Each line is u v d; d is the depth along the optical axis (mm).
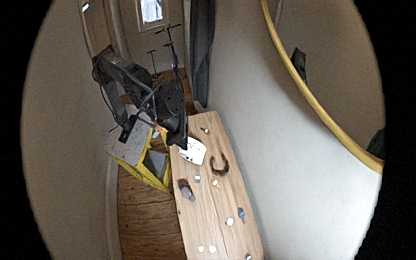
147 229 880
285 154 244
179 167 502
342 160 68
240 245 320
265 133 327
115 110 410
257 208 403
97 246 361
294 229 180
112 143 521
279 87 233
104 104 1057
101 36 986
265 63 262
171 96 223
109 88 309
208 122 648
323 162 119
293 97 193
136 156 496
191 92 1987
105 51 206
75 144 486
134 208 980
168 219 979
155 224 928
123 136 541
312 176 148
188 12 1172
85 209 425
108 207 768
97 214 565
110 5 725
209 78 843
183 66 2612
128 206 976
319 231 89
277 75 230
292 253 156
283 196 249
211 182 471
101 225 556
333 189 82
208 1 442
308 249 101
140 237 811
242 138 493
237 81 448
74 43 316
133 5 1158
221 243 331
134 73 223
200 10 482
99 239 435
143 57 2091
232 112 556
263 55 260
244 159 498
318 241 79
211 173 493
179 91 243
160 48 2106
